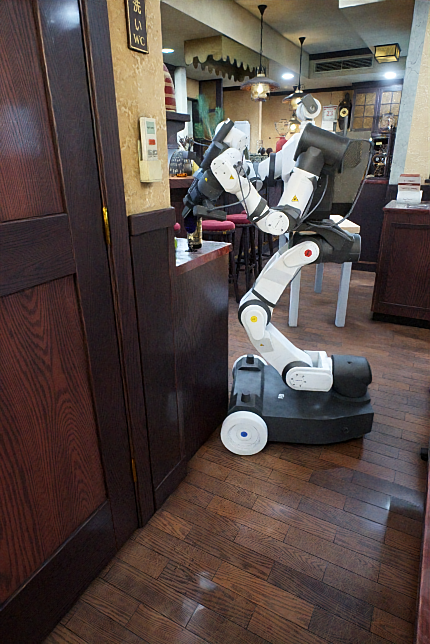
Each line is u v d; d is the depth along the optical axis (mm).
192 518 1442
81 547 1142
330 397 1849
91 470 1140
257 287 1693
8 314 825
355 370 1769
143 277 1175
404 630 1097
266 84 4204
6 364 841
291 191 1334
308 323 3099
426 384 2265
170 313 1336
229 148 1363
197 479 1615
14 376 863
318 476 1624
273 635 1088
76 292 976
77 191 914
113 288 1073
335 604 1162
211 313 1662
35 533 993
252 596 1185
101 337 1067
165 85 1200
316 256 1575
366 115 6712
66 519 1083
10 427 876
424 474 1630
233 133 1469
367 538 1361
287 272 1623
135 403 1238
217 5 3723
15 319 841
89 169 934
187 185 3363
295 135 1404
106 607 1159
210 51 4032
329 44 5568
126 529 1332
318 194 1468
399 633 1090
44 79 806
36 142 815
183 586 1214
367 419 1747
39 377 922
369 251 4375
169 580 1232
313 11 4280
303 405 1792
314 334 2908
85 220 950
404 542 1345
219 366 1824
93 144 932
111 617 1134
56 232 882
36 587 1012
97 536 1199
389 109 6533
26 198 816
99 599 1181
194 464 1694
